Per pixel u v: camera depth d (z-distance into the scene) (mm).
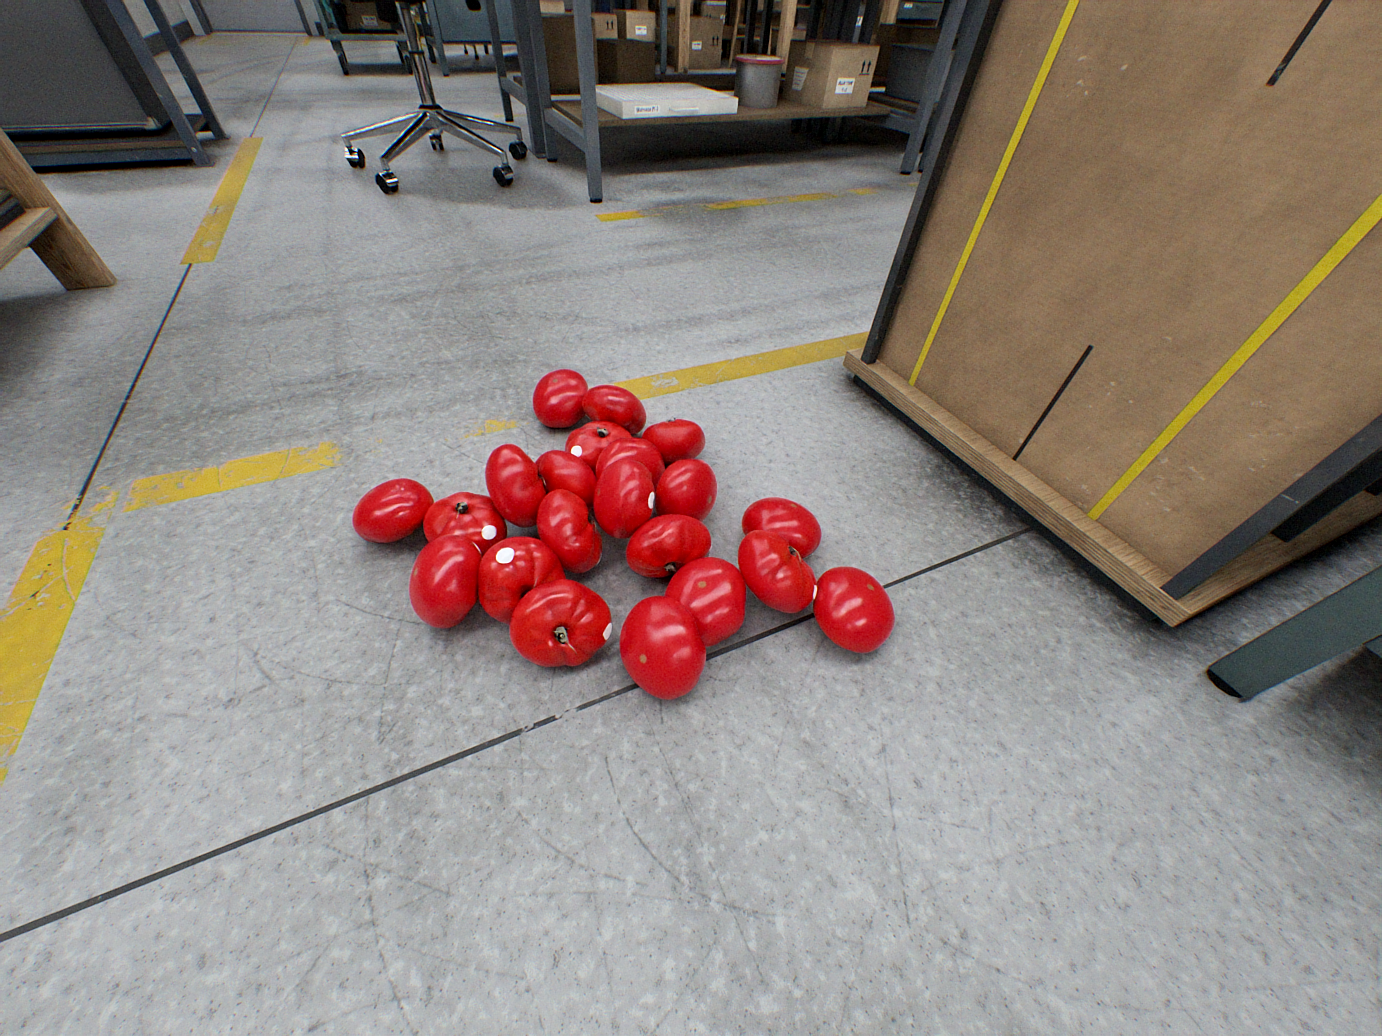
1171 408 569
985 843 469
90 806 464
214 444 812
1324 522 690
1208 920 436
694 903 431
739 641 603
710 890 438
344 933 410
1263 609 662
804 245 1522
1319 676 599
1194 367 541
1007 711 556
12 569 637
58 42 1605
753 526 653
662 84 2024
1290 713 566
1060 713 557
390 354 1017
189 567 648
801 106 2062
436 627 579
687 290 1274
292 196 1666
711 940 415
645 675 514
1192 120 491
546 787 489
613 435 758
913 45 2280
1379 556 734
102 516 701
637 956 407
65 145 1702
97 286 1170
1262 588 686
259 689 544
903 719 546
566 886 436
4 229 967
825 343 1110
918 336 851
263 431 839
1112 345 603
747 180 1993
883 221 1704
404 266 1314
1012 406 736
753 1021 384
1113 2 518
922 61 2142
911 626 626
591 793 486
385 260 1336
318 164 1935
